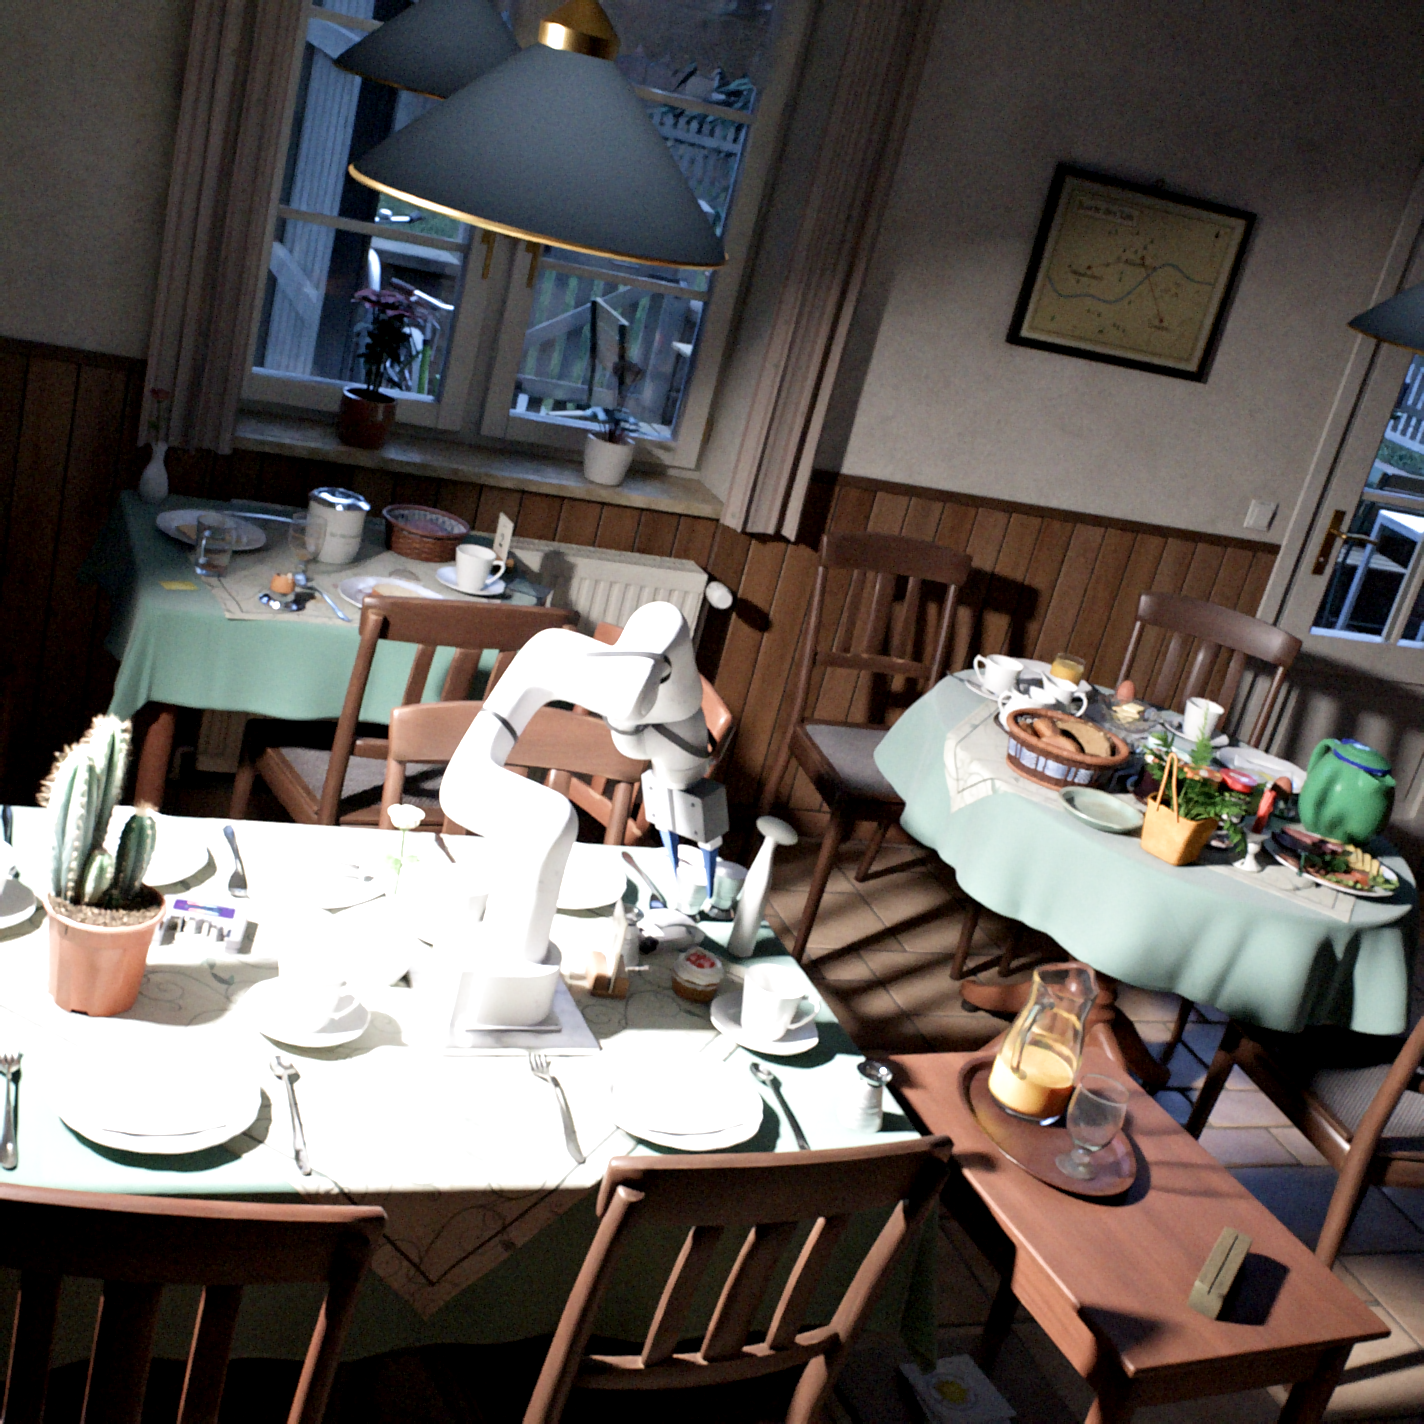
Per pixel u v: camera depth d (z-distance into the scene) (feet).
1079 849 10.853
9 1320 5.853
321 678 10.997
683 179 6.321
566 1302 6.705
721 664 15.128
